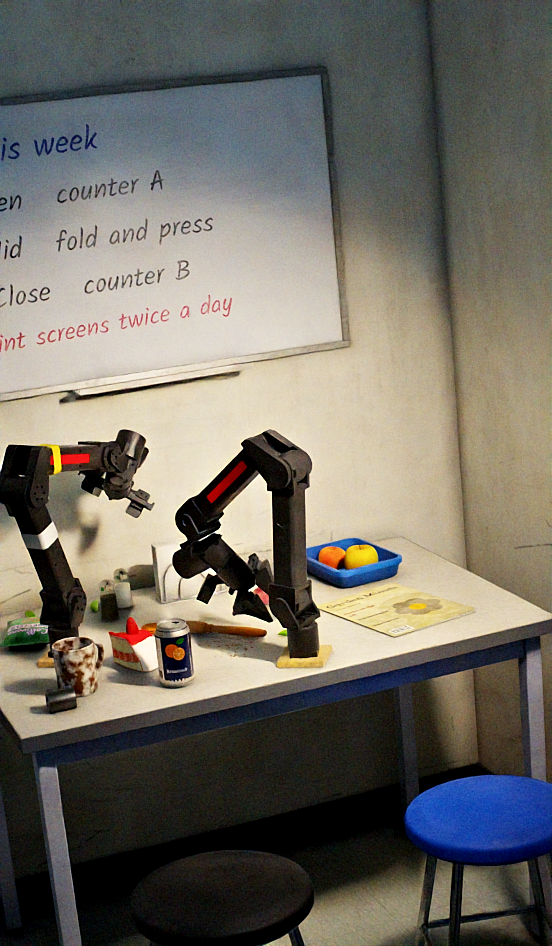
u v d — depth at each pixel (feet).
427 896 10.859
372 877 12.747
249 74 12.055
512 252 11.980
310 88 12.262
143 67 11.807
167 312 12.148
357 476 12.991
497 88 11.781
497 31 11.641
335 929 12.012
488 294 12.419
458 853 9.971
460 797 10.555
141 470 12.321
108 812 12.688
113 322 12.009
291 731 13.157
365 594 11.760
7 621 11.893
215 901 9.492
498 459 12.696
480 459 12.972
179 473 12.437
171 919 9.339
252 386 12.537
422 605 11.418
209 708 10.153
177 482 12.443
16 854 12.463
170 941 9.257
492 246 12.240
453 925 10.138
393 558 12.082
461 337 12.938
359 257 12.683
